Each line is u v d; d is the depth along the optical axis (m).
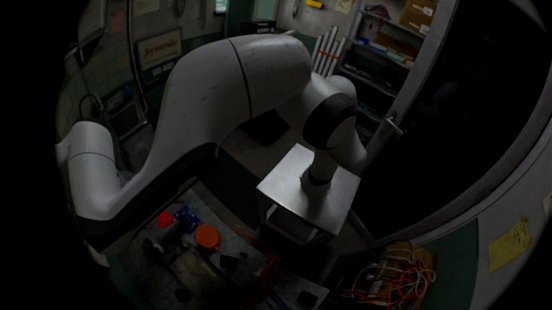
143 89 1.038
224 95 0.134
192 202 0.513
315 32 2.158
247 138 1.932
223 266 0.333
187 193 0.393
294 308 0.301
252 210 1.294
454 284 0.226
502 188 0.307
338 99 0.231
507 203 0.236
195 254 0.323
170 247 0.326
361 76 1.918
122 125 0.682
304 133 0.246
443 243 0.509
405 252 0.514
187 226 0.414
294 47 0.179
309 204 0.715
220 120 0.138
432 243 0.594
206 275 0.281
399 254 0.516
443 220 0.625
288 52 0.172
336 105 0.225
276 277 0.394
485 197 0.399
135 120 0.810
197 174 0.123
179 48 1.194
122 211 0.055
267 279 0.379
